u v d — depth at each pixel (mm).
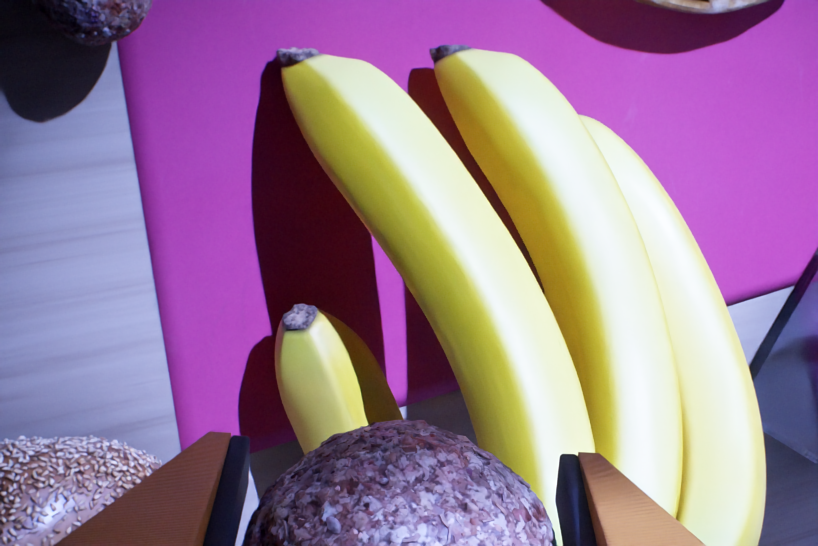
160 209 489
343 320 540
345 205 523
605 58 555
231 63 483
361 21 500
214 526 152
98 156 473
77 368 496
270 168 504
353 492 153
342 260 530
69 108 463
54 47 454
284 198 510
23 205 467
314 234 521
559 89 549
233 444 169
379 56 508
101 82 465
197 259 502
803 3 592
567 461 173
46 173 467
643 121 574
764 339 650
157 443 521
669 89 574
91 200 477
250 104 492
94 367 499
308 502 154
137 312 499
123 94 470
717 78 584
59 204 472
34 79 454
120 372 504
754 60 590
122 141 475
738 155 604
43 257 476
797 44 598
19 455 464
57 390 495
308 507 154
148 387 511
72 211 475
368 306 543
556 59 544
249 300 518
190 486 155
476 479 157
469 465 158
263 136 498
